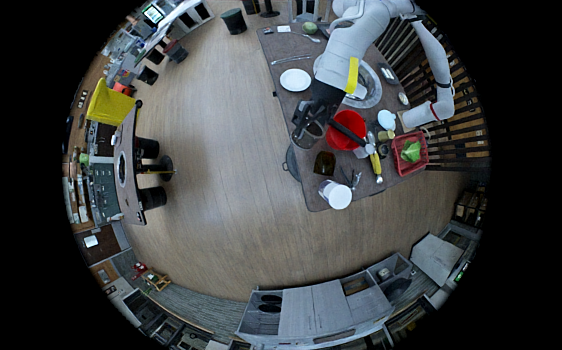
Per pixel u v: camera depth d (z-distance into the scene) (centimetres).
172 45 98.9
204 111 134.7
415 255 91.7
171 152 140.7
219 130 132.3
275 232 126.9
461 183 83.3
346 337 33.3
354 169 50.5
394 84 46.5
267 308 95.7
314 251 122.7
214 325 73.3
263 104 127.2
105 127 125.4
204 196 134.9
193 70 138.4
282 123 125.5
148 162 147.7
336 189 36.2
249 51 129.0
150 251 156.5
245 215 129.9
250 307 92.0
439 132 63.8
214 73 134.0
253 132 128.4
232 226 131.7
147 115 150.0
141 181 151.3
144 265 164.9
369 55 47.6
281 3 123.0
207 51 136.5
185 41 145.0
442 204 96.9
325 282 110.7
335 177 51.4
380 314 34.5
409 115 39.9
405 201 110.3
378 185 49.2
